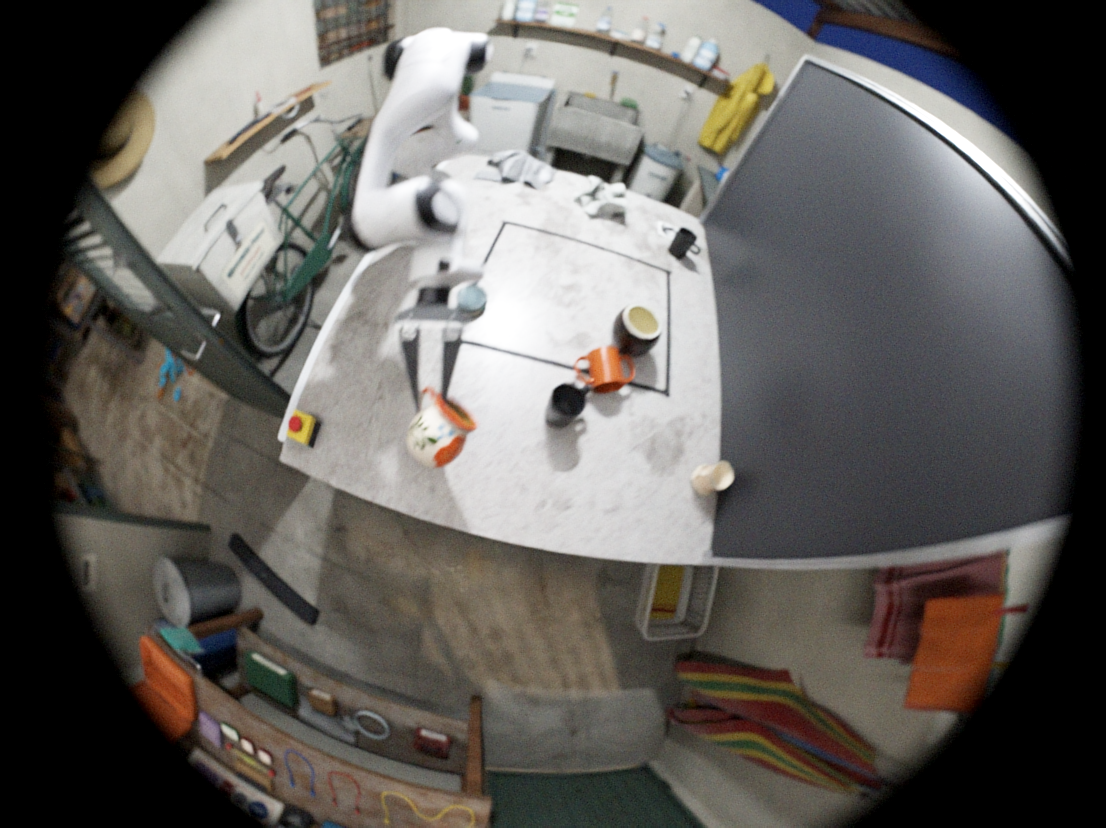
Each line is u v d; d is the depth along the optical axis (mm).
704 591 1388
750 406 783
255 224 757
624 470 804
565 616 1371
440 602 1280
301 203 1387
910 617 294
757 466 692
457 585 1333
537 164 1107
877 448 359
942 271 227
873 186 355
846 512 389
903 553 230
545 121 2143
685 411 901
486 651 1223
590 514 749
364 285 843
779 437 641
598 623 1382
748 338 850
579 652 1301
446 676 1116
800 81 496
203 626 479
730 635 1186
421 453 492
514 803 598
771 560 516
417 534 1385
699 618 1323
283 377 1472
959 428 196
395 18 968
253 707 496
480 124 1755
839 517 402
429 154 637
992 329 139
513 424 791
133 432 885
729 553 680
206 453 1146
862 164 369
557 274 984
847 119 368
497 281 932
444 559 1369
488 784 712
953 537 160
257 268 871
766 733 534
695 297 1080
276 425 1370
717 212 1147
